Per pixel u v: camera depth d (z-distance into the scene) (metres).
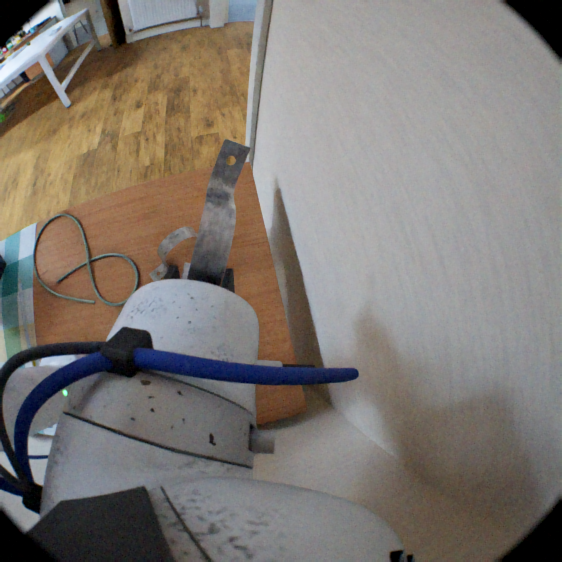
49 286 0.319
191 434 0.053
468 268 0.101
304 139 0.275
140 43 1.405
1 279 0.292
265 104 0.405
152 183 0.383
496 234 0.079
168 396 0.056
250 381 0.063
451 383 0.119
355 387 0.276
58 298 0.319
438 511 0.091
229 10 1.714
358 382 0.266
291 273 0.499
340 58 0.145
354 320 0.254
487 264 0.088
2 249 0.302
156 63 1.338
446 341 0.124
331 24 0.129
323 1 0.117
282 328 0.368
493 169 0.070
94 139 1.132
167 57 1.366
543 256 0.055
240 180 0.406
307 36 0.173
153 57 1.356
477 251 0.093
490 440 0.079
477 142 0.073
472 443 0.093
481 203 0.084
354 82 0.144
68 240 0.340
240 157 0.151
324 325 0.357
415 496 0.120
